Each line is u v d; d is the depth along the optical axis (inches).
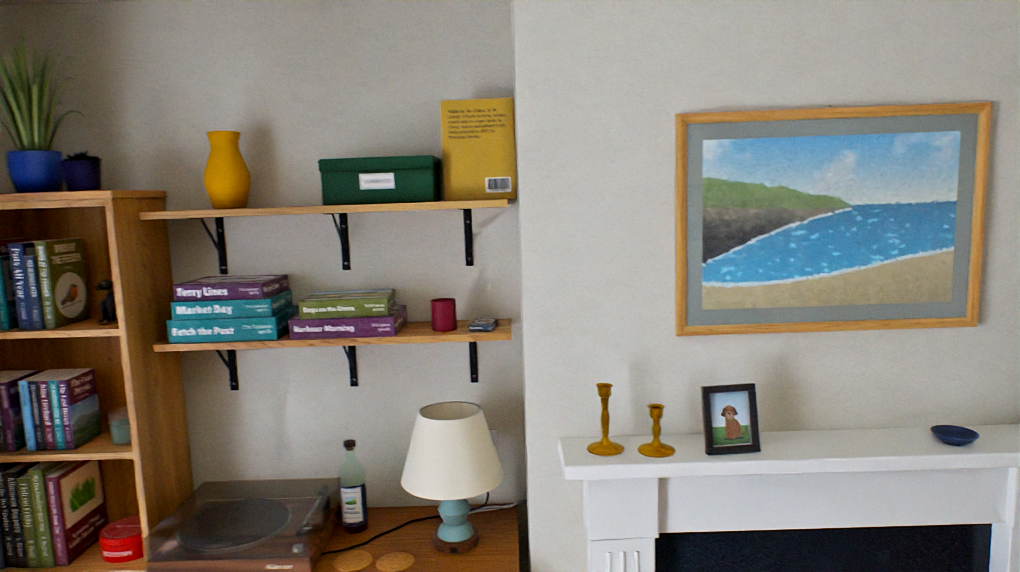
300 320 73.36
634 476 61.94
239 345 73.49
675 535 69.77
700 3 63.48
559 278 67.07
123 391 81.80
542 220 66.32
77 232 79.25
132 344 71.62
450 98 78.24
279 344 73.44
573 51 64.15
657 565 70.23
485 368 82.51
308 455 84.18
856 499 66.82
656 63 64.24
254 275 80.10
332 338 73.58
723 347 67.88
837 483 66.61
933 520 67.05
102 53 77.87
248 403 83.35
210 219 80.34
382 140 78.94
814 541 69.74
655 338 67.81
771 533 69.66
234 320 73.34
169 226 80.49
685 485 66.76
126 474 83.22
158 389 76.51
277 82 78.15
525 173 65.72
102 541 75.89
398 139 78.91
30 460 72.63
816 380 68.26
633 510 66.12
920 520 67.06
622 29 63.85
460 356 82.33
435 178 73.94
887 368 68.03
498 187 73.91
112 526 78.43
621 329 67.72
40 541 74.85
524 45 64.11
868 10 63.44
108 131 79.05
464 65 77.73
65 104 78.68
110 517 83.99
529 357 68.18
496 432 83.26
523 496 84.68
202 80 78.19
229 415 83.57
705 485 66.75
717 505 67.02
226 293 73.21
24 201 68.55
